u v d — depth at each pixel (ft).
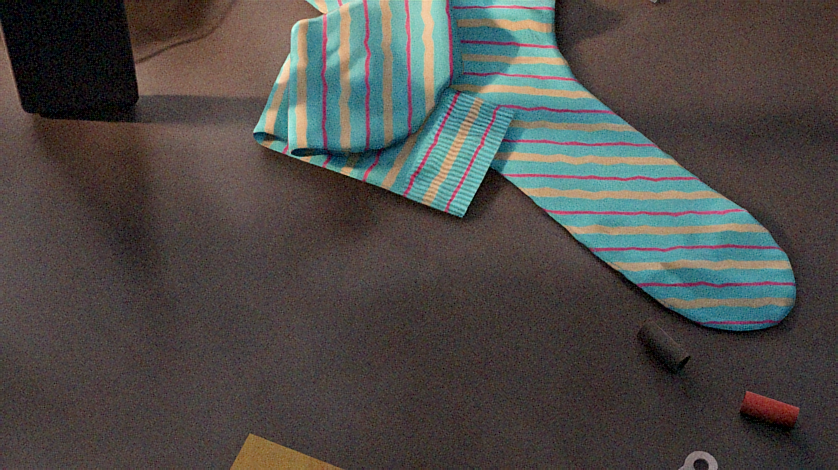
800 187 2.283
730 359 2.127
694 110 2.348
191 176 2.241
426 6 2.374
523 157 2.273
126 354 2.086
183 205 2.214
